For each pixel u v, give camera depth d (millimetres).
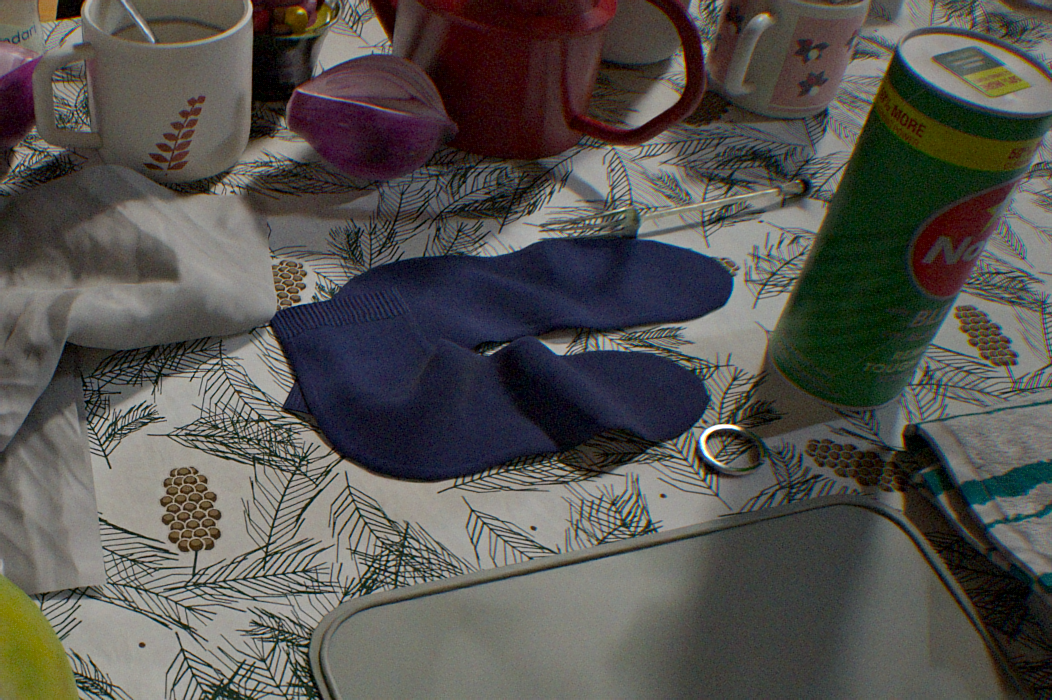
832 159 696
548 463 552
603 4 634
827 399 568
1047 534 490
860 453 553
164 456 557
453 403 558
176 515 537
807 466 549
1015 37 797
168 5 669
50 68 624
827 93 706
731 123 717
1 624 393
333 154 650
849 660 482
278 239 650
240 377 588
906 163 466
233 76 635
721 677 479
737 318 609
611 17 632
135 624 503
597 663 485
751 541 521
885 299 513
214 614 506
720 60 718
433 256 636
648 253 636
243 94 653
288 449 560
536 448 552
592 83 668
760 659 484
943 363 589
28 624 405
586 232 652
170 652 494
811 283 542
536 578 511
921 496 536
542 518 532
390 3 720
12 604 408
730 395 576
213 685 485
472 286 616
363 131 630
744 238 649
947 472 522
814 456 552
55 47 766
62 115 725
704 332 603
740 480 544
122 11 664
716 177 684
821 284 535
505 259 633
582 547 522
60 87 743
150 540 529
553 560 517
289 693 482
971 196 461
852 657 483
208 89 631
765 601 501
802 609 498
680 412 566
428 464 548
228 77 633
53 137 658
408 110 655
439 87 674
